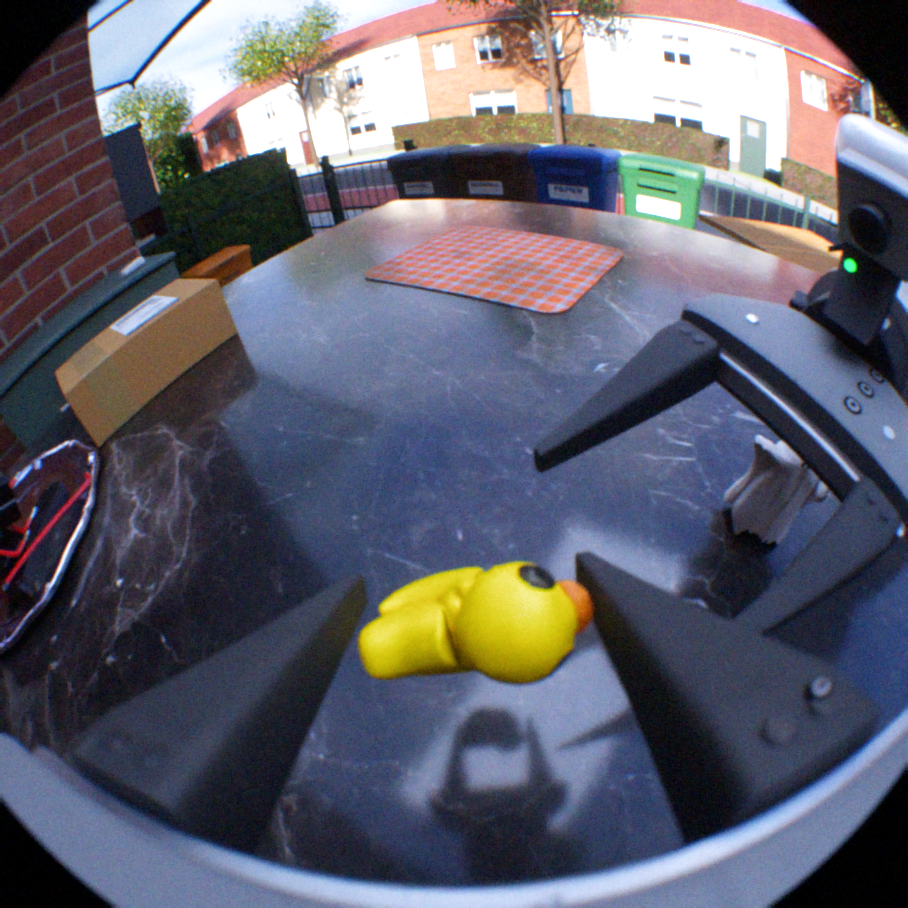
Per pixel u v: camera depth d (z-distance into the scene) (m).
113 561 0.280
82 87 0.440
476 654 0.073
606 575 0.079
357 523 0.284
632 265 0.541
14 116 0.297
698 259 0.557
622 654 0.059
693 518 0.246
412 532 0.273
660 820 0.122
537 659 0.069
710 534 0.234
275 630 0.068
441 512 0.282
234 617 0.239
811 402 0.095
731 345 0.123
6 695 0.165
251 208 3.474
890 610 0.145
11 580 0.237
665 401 0.128
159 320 0.432
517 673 0.070
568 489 0.280
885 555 0.174
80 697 0.185
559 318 0.443
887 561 0.170
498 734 0.176
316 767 0.169
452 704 0.191
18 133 0.350
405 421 0.352
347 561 0.263
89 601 0.250
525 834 0.133
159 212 0.985
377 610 0.236
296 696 0.056
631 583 0.072
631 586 0.070
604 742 0.162
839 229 0.080
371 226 0.849
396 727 0.185
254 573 0.263
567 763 0.158
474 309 0.479
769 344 0.110
